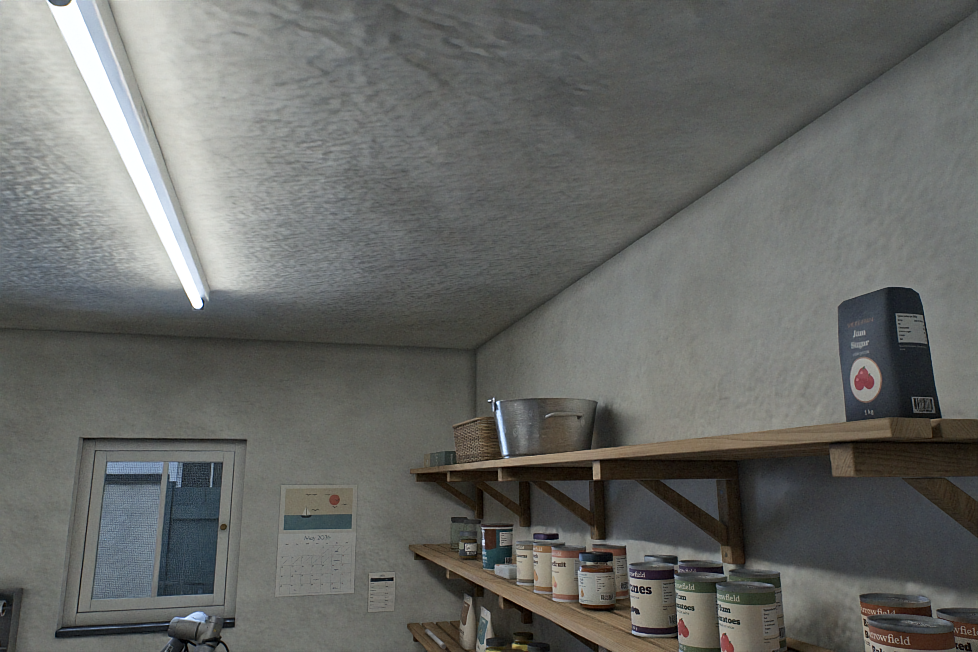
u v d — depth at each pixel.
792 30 0.945
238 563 2.824
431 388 3.124
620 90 1.088
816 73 1.046
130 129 1.118
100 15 0.849
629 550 1.718
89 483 2.740
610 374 1.871
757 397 1.286
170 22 0.921
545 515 2.267
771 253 1.270
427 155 1.300
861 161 1.080
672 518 1.539
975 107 0.902
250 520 2.813
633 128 1.205
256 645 2.727
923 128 0.976
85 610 2.652
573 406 1.714
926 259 0.960
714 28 0.940
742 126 1.201
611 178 1.403
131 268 1.968
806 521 1.150
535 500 2.362
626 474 1.262
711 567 1.217
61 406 2.716
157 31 0.939
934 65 0.964
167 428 2.801
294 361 2.988
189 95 1.094
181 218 1.550
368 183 1.420
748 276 1.330
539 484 1.829
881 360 0.773
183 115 1.153
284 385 2.957
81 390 2.746
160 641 2.643
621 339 1.820
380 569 2.908
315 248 1.810
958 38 0.931
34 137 1.223
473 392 3.173
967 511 0.732
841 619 1.068
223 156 1.298
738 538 1.295
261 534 2.814
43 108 1.129
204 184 1.419
